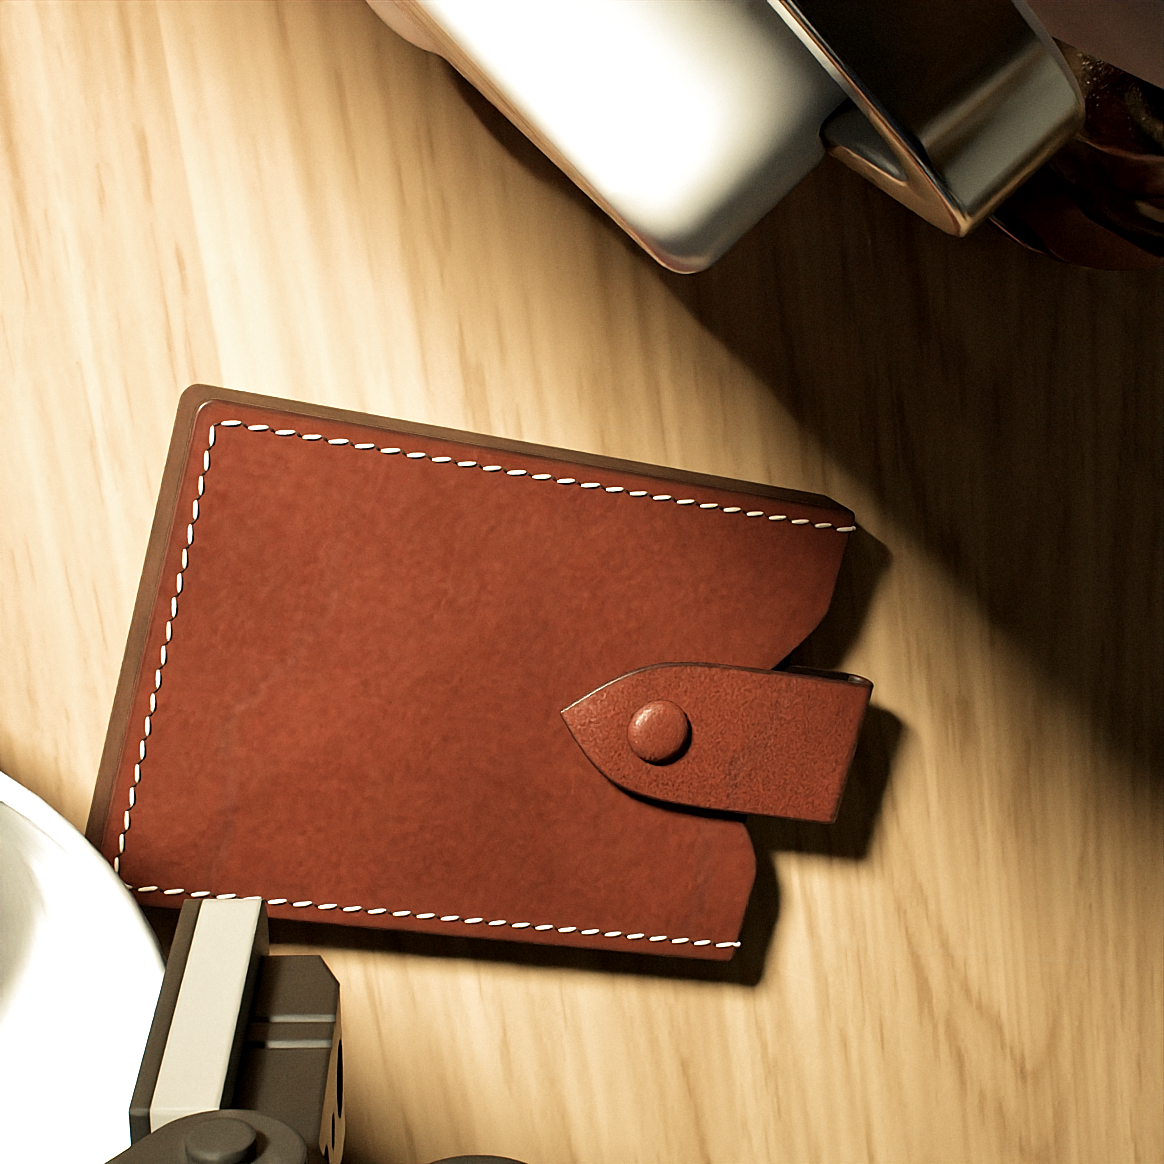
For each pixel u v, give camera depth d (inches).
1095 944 15.77
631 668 13.71
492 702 13.48
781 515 13.76
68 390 12.57
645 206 8.48
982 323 14.25
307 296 12.86
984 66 7.24
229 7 12.31
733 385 13.82
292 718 13.11
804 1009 15.15
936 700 14.85
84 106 12.21
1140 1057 16.15
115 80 12.22
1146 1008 16.05
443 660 13.31
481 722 13.49
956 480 14.48
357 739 13.27
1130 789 15.52
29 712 12.97
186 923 8.67
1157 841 15.71
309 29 12.48
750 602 13.85
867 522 14.35
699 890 14.25
